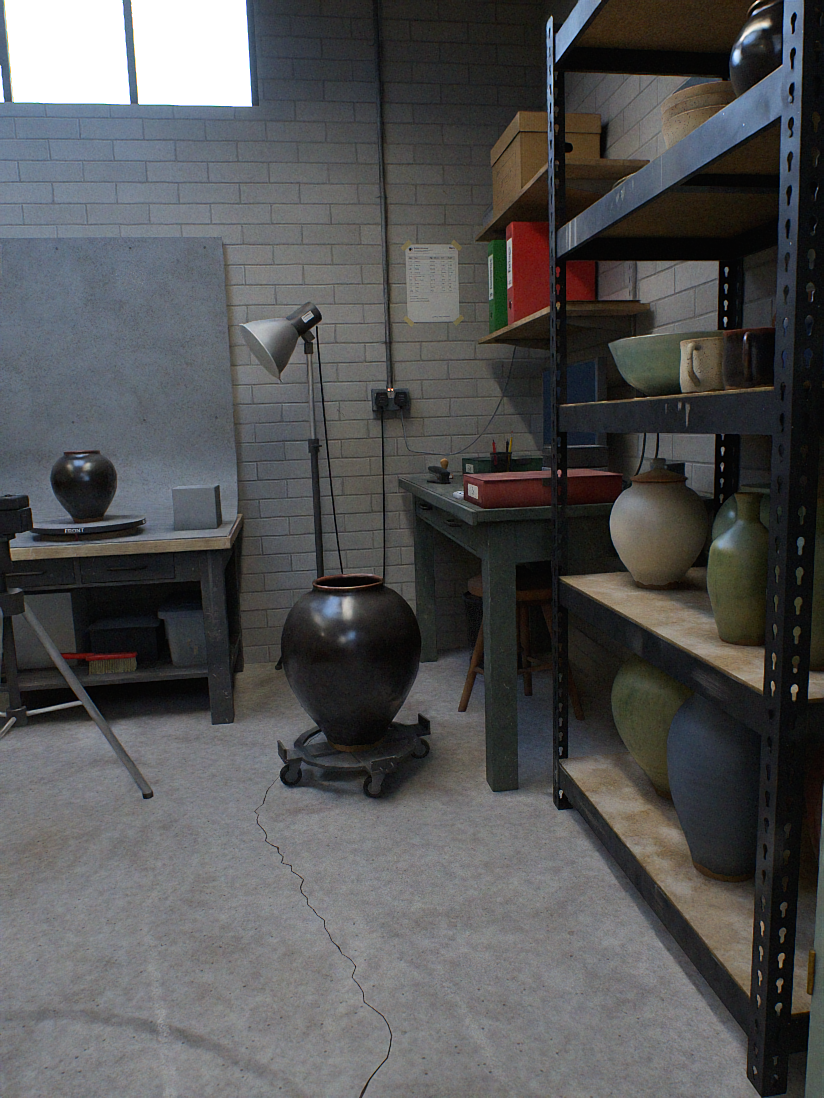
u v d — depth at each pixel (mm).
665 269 2177
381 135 2993
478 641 2559
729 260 1819
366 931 1492
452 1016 1268
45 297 2886
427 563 3116
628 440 2483
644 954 1399
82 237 2875
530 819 1894
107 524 2492
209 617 2521
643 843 1544
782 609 986
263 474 3136
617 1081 1130
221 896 1621
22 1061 1200
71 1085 1153
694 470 2085
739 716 1106
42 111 2826
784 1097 1090
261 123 2945
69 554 2394
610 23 1604
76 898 1628
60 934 1510
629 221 1631
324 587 2035
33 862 1772
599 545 1992
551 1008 1278
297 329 2742
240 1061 1190
